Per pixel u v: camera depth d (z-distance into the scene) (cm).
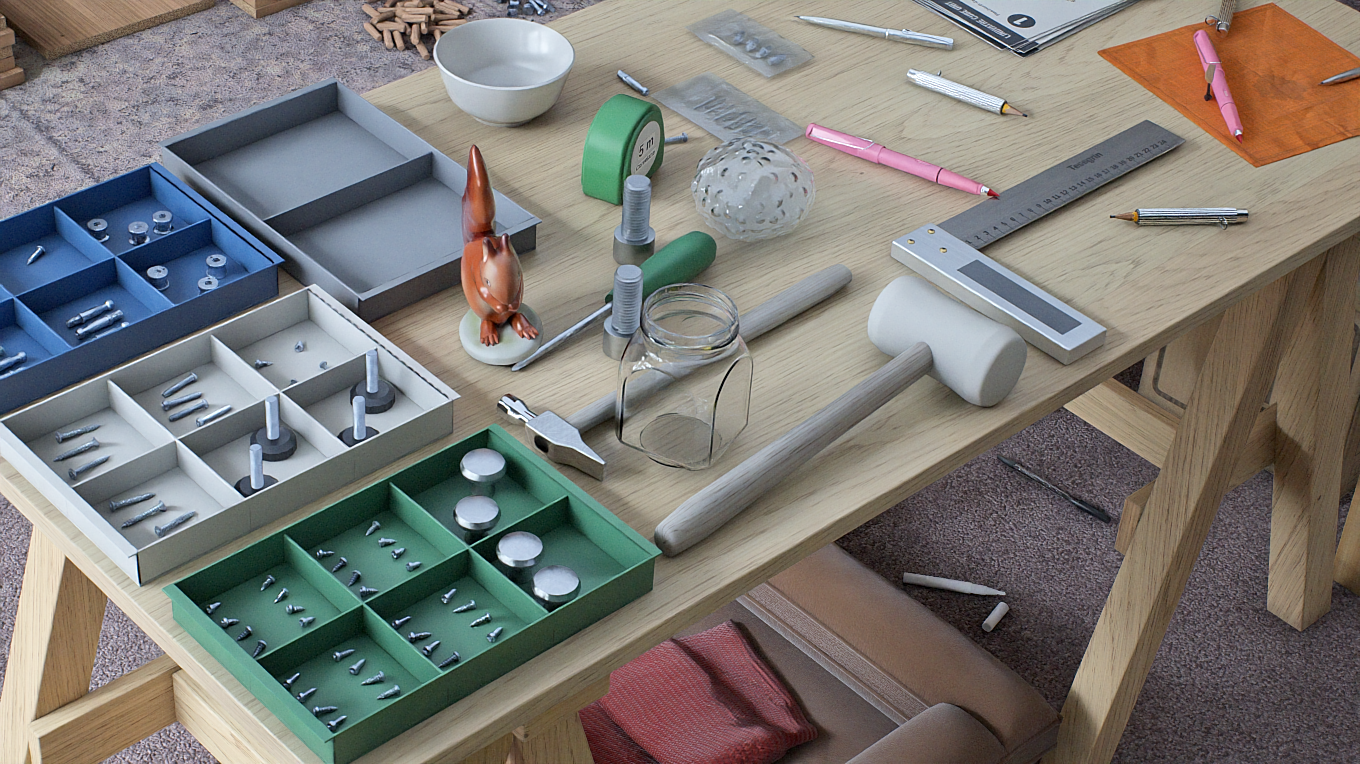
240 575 147.9
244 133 186.4
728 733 221.1
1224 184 191.7
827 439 159.8
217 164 184.8
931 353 165.7
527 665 144.6
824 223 183.8
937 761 211.0
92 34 320.0
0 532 245.9
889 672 223.6
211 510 153.5
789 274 178.2
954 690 219.0
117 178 177.9
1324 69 206.9
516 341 167.2
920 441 163.7
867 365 170.1
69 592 183.0
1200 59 207.0
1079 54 206.6
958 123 196.5
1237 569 253.1
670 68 200.6
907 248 179.4
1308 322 213.5
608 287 175.6
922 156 192.2
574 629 146.6
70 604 183.7
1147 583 216.7
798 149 191.9
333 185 183.5
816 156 191.3
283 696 137.4
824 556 230.6
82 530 151.3
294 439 158.3
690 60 201.8
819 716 227.8
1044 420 271.0
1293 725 235.4
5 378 158.6
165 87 313.7
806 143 192.7
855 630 225.7
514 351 166.4
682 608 149.3
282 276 174.2
